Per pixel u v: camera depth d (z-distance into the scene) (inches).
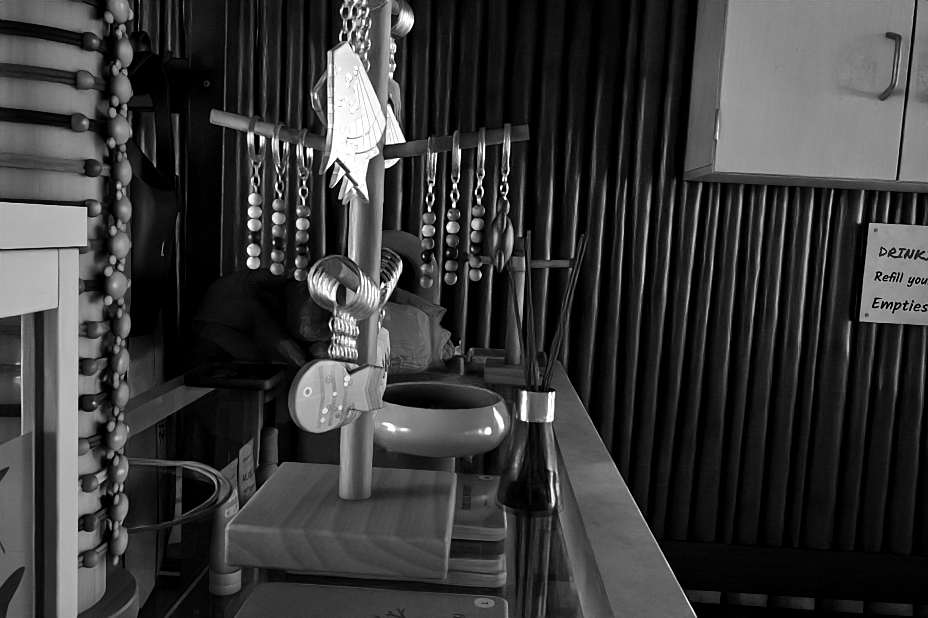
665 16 52.91
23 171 11.16
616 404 58.63
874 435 55.30
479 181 16.61
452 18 53.36
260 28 54.00
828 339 54.75
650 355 55.08
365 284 14.12
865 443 55.49
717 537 57.29
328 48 54.20
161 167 42.37
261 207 55.06
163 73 40.08
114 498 12.65
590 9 53.05
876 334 54.66
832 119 45.78
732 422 55.49
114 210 12.24
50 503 9.60
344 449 16.95
